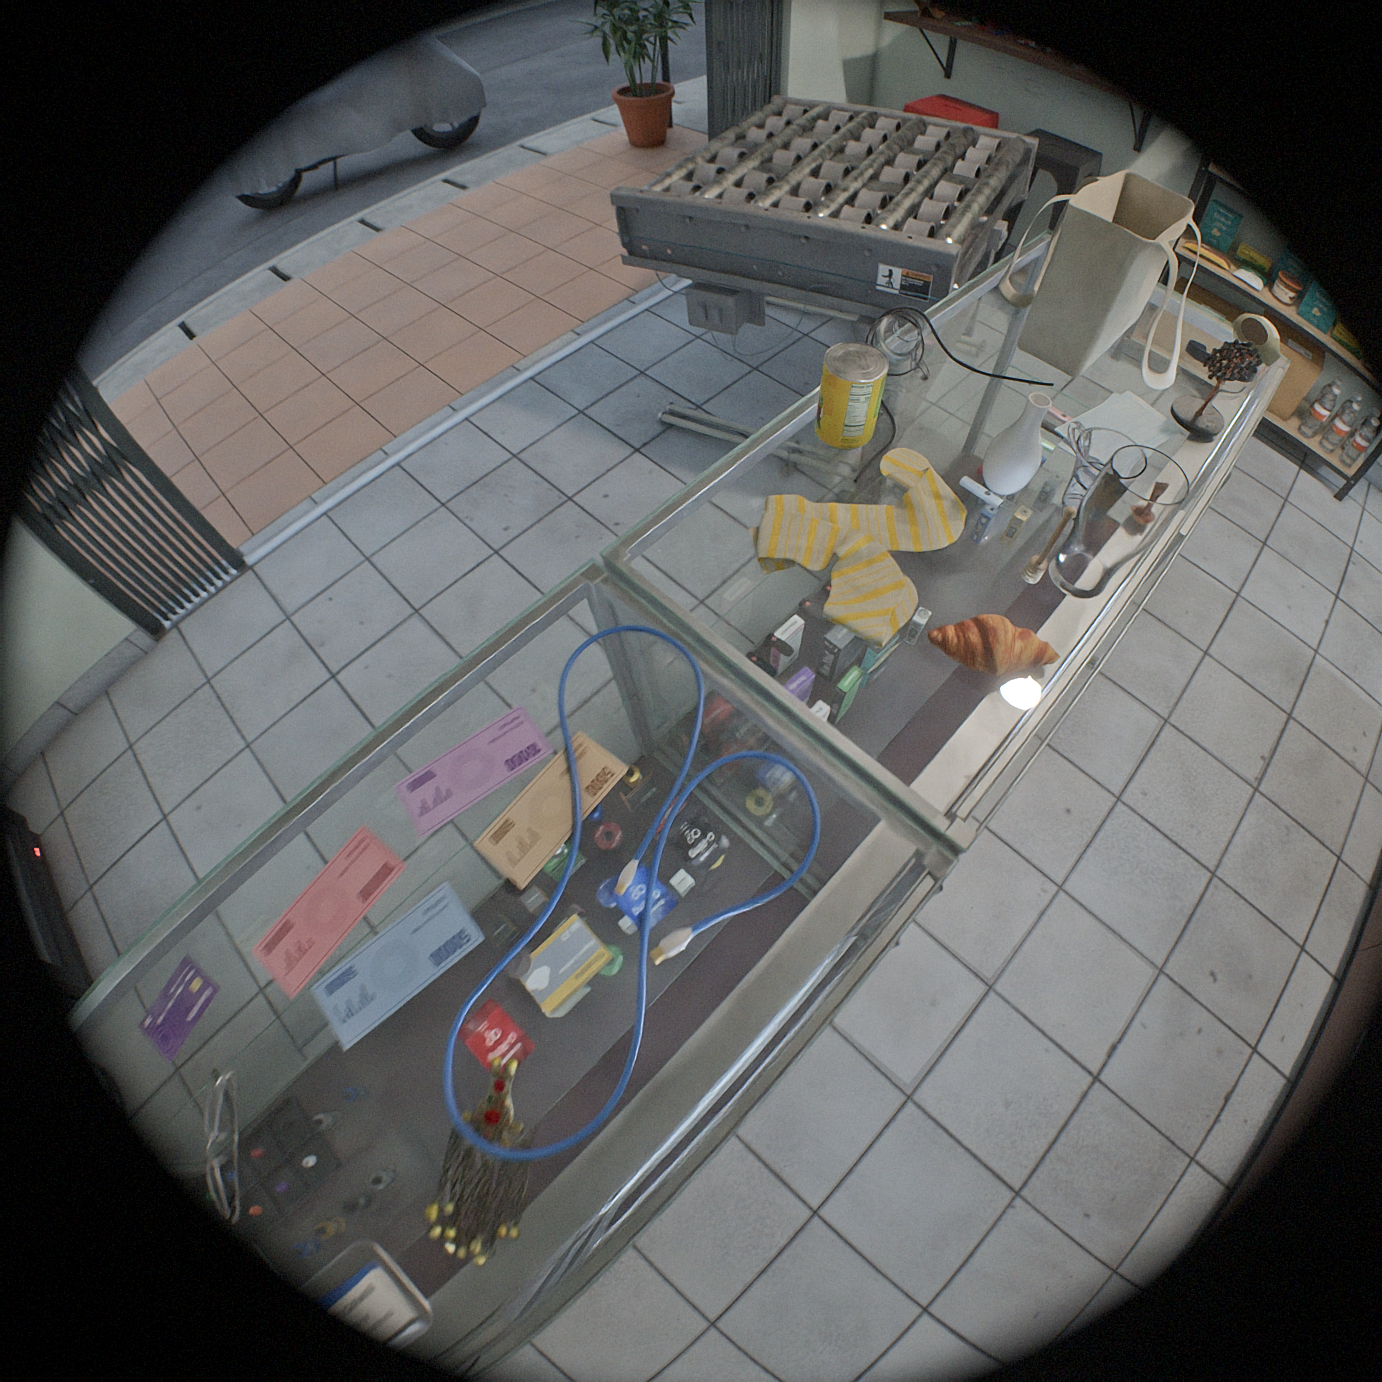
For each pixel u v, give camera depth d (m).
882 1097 1.265
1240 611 1.802
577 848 0.561
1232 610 1.804
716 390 2.258
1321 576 1.867
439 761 0.605
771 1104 1.265
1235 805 1.529
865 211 1.399
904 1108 1.254
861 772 0.610
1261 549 1.914
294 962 0.520
